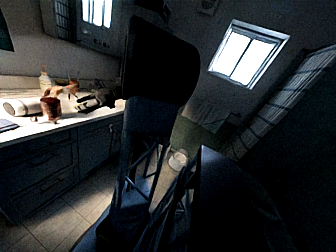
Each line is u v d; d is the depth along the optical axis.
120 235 0.293
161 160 0.229
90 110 0.596
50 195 0.849
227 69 1.461
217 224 0.152
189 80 0.159
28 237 0.766
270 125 1.001
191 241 0.136
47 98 0.609
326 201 0.968
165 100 0.175
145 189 0.301
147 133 0.186
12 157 0.536
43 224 0.836
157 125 0.186
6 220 0.791
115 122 1.101
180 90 0.164
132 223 0.275
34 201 0.756
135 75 0.133
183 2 1.307
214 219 0.156
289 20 1.056
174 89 0.160
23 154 0.569
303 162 1.297
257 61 1.355
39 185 0.722
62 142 0.714
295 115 1.268
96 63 1.158
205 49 1.381
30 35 0.712
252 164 1.636
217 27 1.269
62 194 1.022
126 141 0.180
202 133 1.769
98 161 1.183
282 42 1.185
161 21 1.168
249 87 1.424
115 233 0.308
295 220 1.093
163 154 0.224
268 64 1.236
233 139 1.617
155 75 0.140
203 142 1.816
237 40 1.327
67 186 0.961
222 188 0.212
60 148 0.722
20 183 0.624
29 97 0.737
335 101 1.116
